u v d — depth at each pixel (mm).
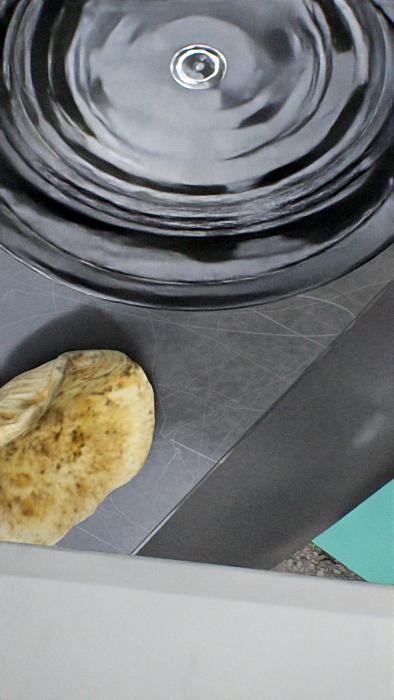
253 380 355
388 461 513
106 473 352
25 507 331
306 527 541
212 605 103
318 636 101
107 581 104
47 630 98
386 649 101
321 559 1545
